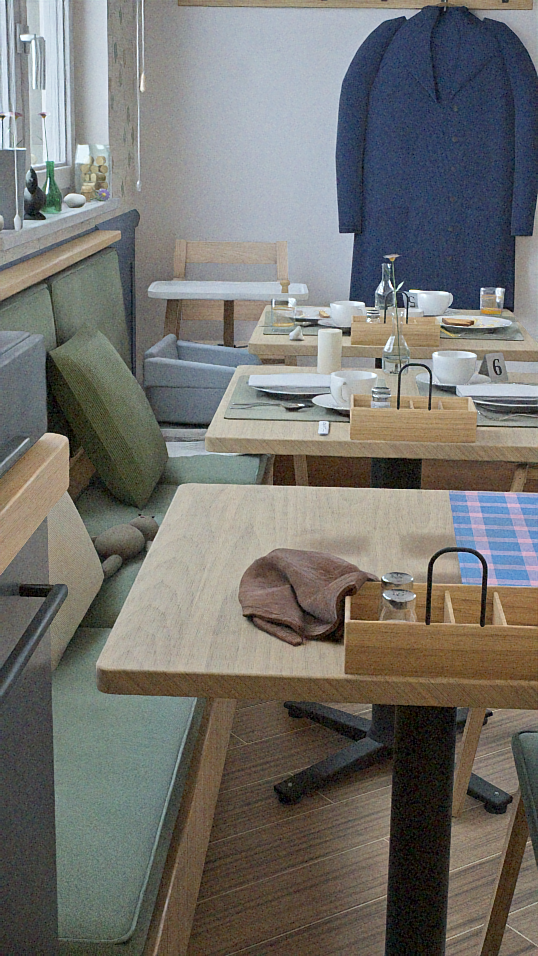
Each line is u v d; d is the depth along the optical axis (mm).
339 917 2253
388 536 1766
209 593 1550
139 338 4784
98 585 2304
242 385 2731
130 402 2986
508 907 1995
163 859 1600
